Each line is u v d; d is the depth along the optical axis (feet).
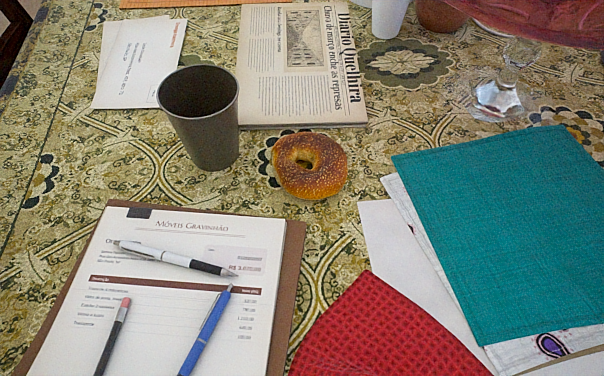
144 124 1.856
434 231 1.502
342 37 2.167
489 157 1.706
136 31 2.257
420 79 2.023
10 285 1.410
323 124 1.822
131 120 1.872
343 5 2.346
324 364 1.214
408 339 1.276
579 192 1.599
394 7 2.039
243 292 1.325
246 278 1.353
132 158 1.738
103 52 2.156
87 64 2.110
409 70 2.065
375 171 1.687
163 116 1.886
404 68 2.075
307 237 1.506
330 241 1.495
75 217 1.566
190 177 1.676
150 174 1.687
